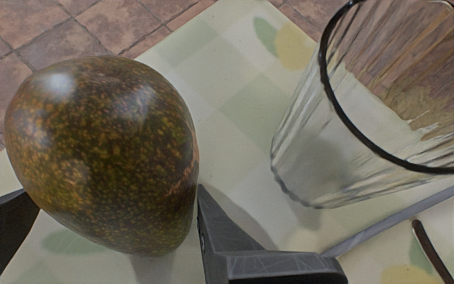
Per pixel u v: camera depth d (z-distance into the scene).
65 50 1.002
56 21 1.026
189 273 0.151
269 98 0.184
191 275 0.151
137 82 0.096
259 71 0.188
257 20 0.199
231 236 0.087
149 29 1.066
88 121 0.083
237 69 0.187
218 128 0.174
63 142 0.082
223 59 0.187
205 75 0.183
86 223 0.095
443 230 0.176
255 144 0.175
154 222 0.106
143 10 1.085
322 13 1.193
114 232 0.100
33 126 0.082
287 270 0.057
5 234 0.100
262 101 0.183
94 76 0.090
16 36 0.992
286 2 1.188
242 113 0.179
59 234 0.148
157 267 0.150
